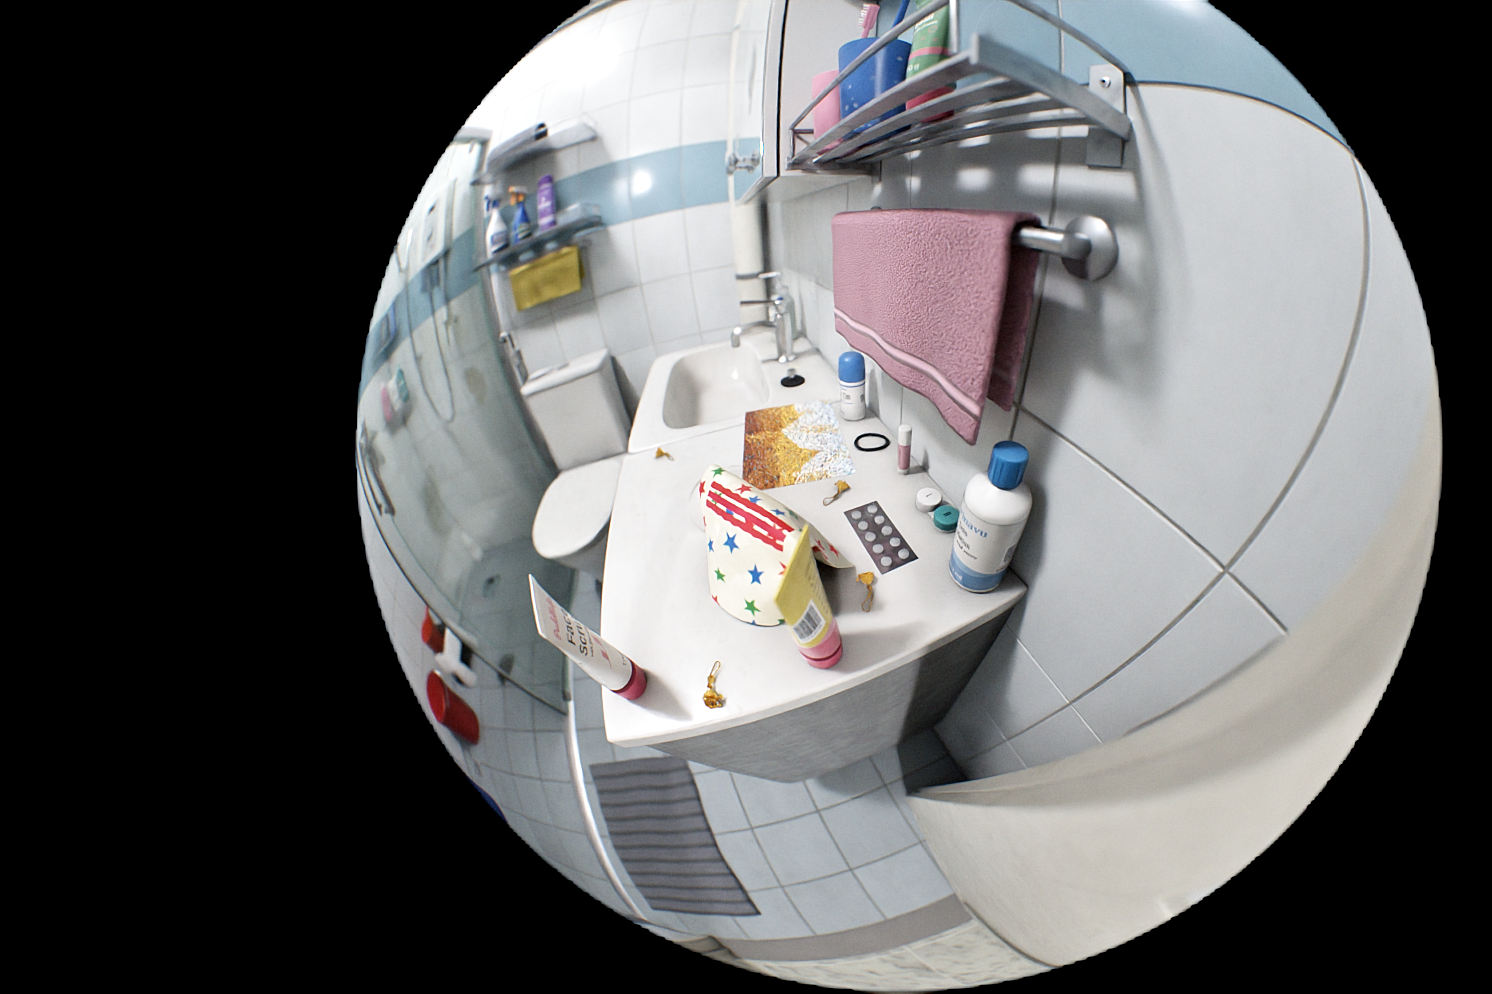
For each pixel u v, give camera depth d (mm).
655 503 390
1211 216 106
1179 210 120
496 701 489
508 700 530
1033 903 80
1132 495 203
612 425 1080
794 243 808
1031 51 134
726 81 715
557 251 732
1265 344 105
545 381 845
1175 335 151
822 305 705
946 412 271
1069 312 212
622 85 518
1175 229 128
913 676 336
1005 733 438
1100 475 224
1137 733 77
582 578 1085
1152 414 178
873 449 494
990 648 425
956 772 715
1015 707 396
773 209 970
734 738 248
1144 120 108
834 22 220
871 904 370
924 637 282
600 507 864
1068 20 95
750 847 476
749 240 1034
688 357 824
